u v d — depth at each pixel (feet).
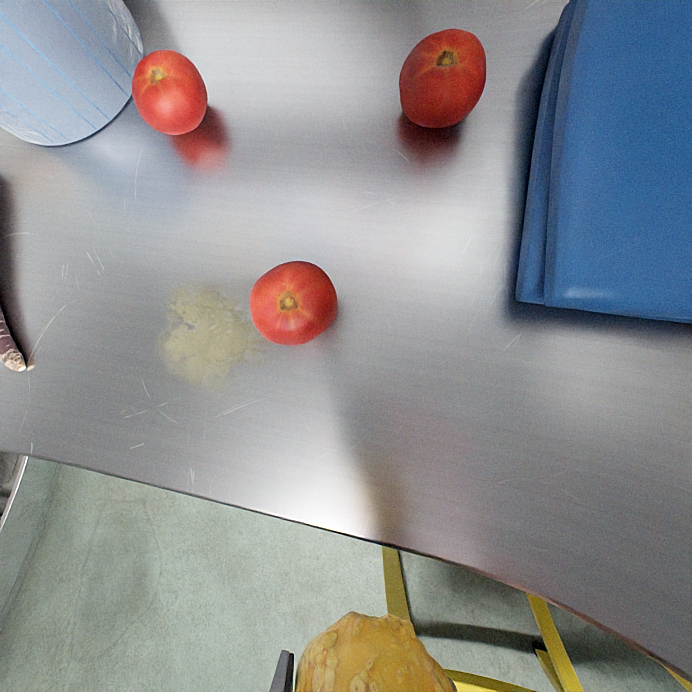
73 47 1.071
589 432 0.912
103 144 1.278
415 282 1.034
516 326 0.974
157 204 1.207
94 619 3.812
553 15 1.090
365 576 3.467
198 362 1.100
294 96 1.187
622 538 0.878
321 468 0.997
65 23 1.035
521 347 0.965
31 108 1.138
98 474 4.039
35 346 1.197
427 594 3.370
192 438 1.067
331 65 1.183
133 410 1.109
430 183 1.071
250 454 1.033
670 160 0.804
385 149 1.110
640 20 0.863
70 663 3.793
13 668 3.875
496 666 3.249
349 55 1.178
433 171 1.075
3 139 1.347
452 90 0.924
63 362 1.172
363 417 1.000
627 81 0.845
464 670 3.273
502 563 0.900
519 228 1.012
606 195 0.806
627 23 0.866
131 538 3.873
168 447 1.074
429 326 1.009
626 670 3.167
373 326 1.033
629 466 0.893
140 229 1.202
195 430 1.069
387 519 0.952
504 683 2.924
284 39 1.226
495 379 0.963
